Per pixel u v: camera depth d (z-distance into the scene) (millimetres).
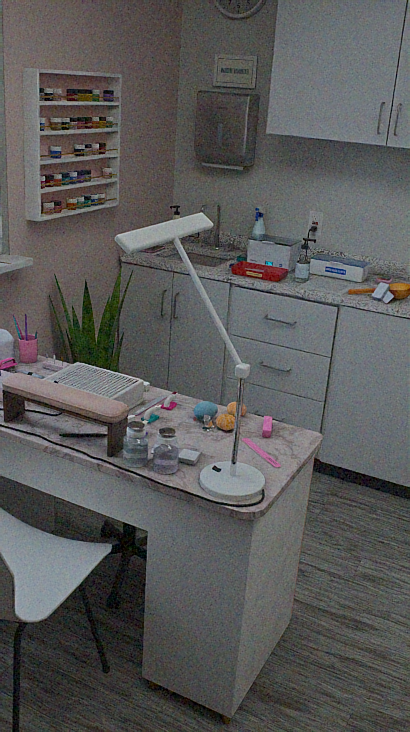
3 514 2157
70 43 2835
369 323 3015
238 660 1927
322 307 3091
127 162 3395
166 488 1808
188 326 3441
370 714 2109
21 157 2742
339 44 2917
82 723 2014
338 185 3425
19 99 2657
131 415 2097
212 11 3441
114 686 2148
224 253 3666
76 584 1860
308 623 2461
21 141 2721
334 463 3302
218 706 2014
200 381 3508
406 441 3102
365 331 3034
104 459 1900
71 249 3163
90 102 2930
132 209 3531
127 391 2161
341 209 3455
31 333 3049
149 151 3545
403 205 3312
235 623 1884
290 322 3150
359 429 3190
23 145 2736
